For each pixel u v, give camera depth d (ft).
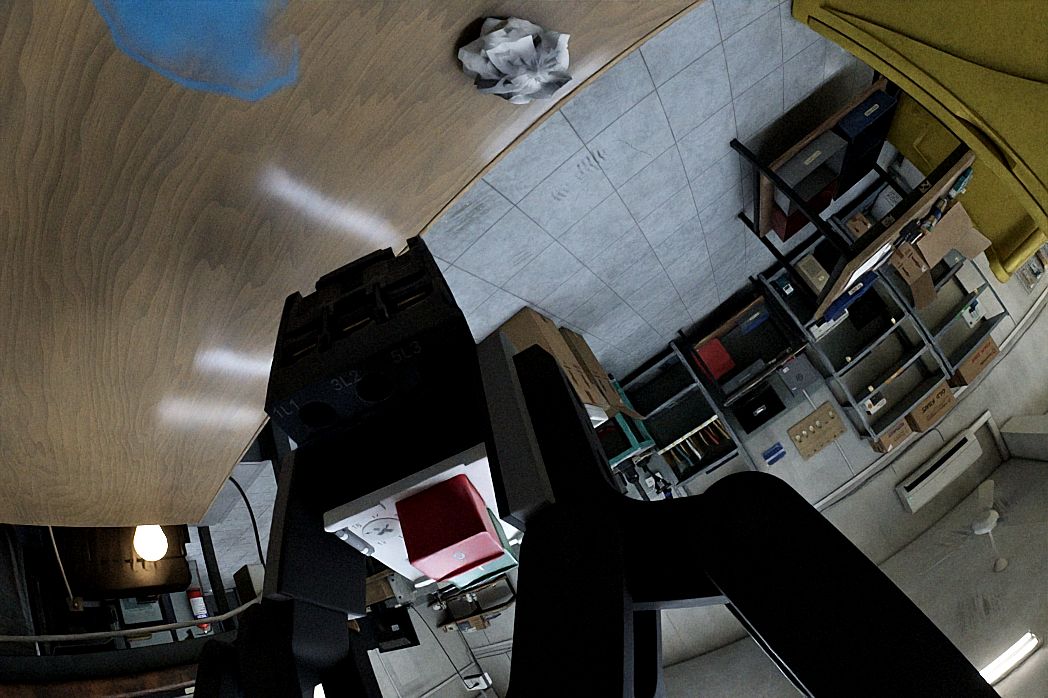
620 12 0.386
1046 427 4.294
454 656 14.151
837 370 9.388
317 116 0.353
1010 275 3.416
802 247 10.321
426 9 0.306
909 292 8.806
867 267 4.090
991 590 3.468
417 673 12.341
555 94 0.471
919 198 3.189
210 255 0.412
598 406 5.908
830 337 10.135
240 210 0.391
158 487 0.756
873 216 9.492
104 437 0.515
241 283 0.477
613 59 0.454
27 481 0.419
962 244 4.043
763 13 2.805
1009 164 1.525
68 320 0.319
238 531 8.427
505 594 14.456
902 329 8.833
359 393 0.250
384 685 11.004
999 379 6.702
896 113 4.589
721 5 2.636
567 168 3.909
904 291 8.905
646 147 4.103
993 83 1.254
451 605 15.698
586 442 0.175
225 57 0.243
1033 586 2.437
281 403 0.222
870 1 1.908
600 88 3.157
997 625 2.662
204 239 0.390
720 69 3.395
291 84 0.307
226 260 0.434
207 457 0.775
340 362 0.233
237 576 1.618
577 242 5.146
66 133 0.179
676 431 12.299
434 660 13.333
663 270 7.103
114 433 0.526
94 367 0.401
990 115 1.469
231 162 0.337
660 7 0.392
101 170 0.237
